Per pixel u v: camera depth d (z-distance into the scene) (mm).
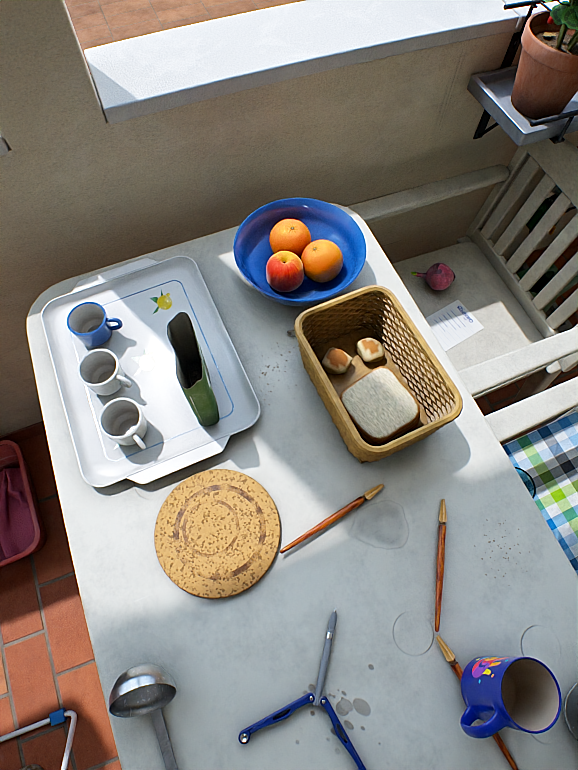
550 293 1174
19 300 1027
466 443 782
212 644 656
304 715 620
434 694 631
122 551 707
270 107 862
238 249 868
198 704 624
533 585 690
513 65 983
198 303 890
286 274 841
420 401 799
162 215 983
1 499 1431
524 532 722
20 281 983
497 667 567
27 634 1304
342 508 728
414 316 886
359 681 637
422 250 1496
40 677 1259
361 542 716
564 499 1050
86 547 709
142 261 908
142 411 798
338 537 719
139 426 727
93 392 812
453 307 1264
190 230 1050
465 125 1088
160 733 603
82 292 884
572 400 909
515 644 656
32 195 827
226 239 960
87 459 759
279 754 600
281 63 793
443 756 600
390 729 613
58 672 1266
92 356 786
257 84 805
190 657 648
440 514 729
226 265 932
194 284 908
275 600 681
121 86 766
